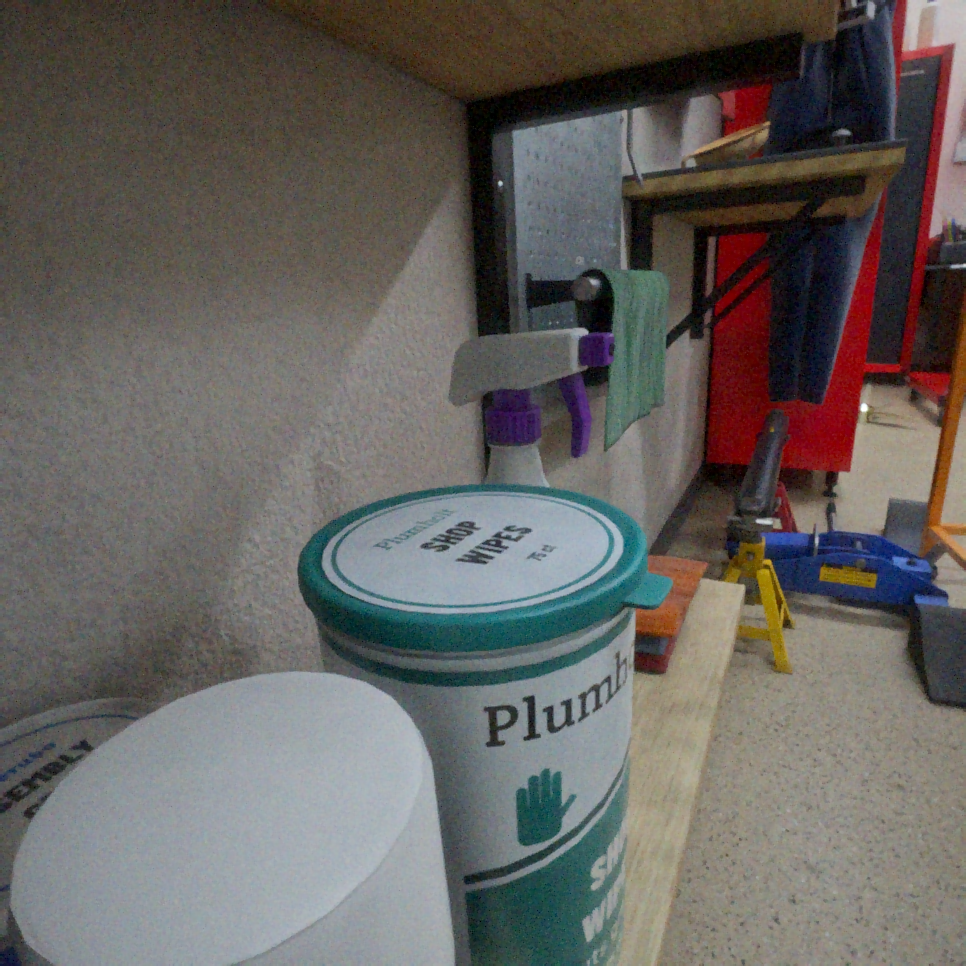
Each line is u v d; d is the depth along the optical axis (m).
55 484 0.274
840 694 1.079
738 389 2.060
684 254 1.529
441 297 0.547
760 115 1.801
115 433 0.297
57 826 0.088
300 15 0.362
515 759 0.177
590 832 0.200
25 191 0.252
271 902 0.075
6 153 0.244
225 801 0.091
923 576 1.297
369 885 0.080
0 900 0.178
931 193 3.582
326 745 0.102
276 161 0.368
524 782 0.180
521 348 0.325
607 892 0.218
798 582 1.388
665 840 0.307
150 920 0.073
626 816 0.227
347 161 0.423
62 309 0.270
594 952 0.220
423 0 0.353
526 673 0.168
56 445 0.273
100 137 0.276
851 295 1.774
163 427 0.319
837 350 1.808
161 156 0.303
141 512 0.313
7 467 0.256
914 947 0.660
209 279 0.335
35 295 0.259
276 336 0.382
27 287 0.256
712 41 0.435
